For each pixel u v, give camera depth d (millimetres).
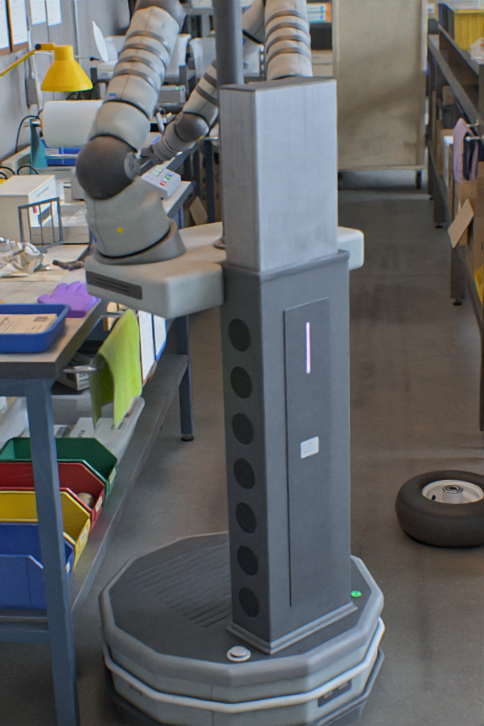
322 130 2264
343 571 2571
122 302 2313
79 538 2713
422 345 5154
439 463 3981
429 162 7969
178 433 4305
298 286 2291
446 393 4596
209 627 2568
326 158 2287
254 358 2284
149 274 2239
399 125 8229
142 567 2828
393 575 3285
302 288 2299
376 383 4727
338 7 8020
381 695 2762
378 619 2731
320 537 2493
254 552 2429
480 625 3030
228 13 2265
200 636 2535
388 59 8096
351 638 2519
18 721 2714
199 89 2848
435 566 3325
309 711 2495
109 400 2608
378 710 2708
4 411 3496
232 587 2518
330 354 2393
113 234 2291
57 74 3764
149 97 2337
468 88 4902
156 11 2425
